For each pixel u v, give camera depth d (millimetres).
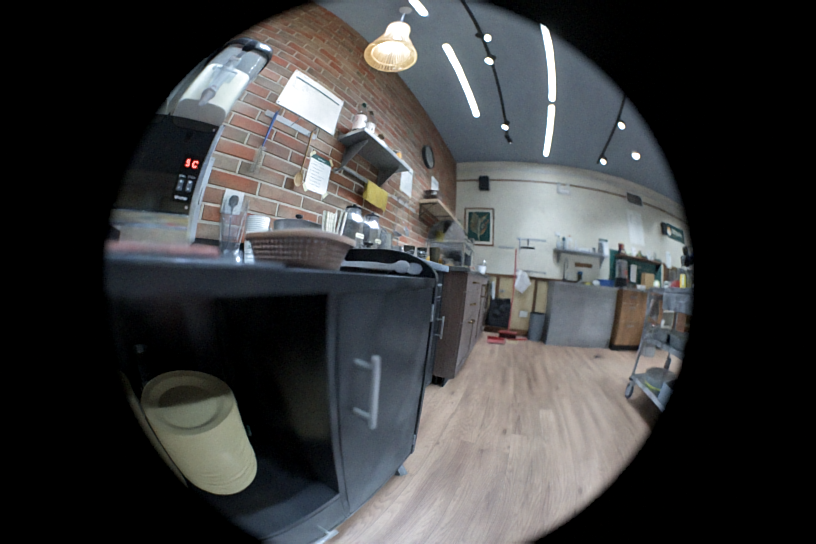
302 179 876
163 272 87
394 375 445
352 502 311
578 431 637
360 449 342
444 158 2797
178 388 232
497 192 3101
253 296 374
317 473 305
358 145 1077
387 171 1425
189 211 291
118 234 95
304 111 784
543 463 514
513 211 2989
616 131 994
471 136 2518
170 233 256
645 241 1682
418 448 765
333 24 577
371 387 299
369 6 450
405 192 1832
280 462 322
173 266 96
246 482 193
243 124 540
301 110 766
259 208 735
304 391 296
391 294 404
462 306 1348
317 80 770
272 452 347
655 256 1538
